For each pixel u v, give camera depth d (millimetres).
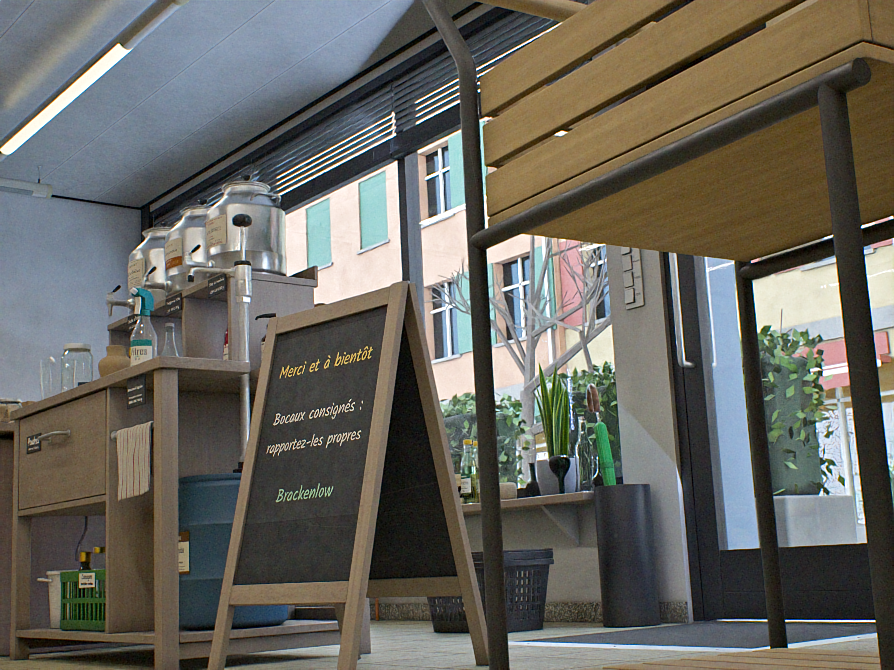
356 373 2765
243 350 3311
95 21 5144
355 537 2571
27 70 5602
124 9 5048
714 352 4164
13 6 4975
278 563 2745
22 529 3836
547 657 2888
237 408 3568
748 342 1574
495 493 1319
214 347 3753
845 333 919
